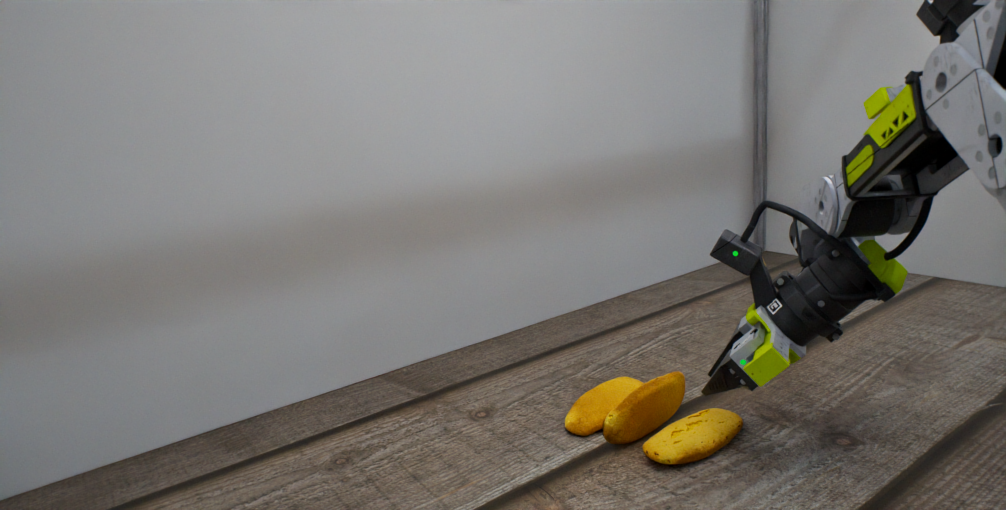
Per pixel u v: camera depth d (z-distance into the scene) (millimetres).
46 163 673
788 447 665
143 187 728
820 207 579
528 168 1038
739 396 781
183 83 736
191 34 734
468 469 676
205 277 780
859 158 490
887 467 617
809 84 1268
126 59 701
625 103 1141
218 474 707
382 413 818
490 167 996
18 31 645
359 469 694
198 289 777
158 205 739
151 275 746
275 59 790
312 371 876
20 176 662
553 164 1067
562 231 1099
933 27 714
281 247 828
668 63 1190
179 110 738
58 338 702
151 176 731
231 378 815
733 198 1362
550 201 1075
